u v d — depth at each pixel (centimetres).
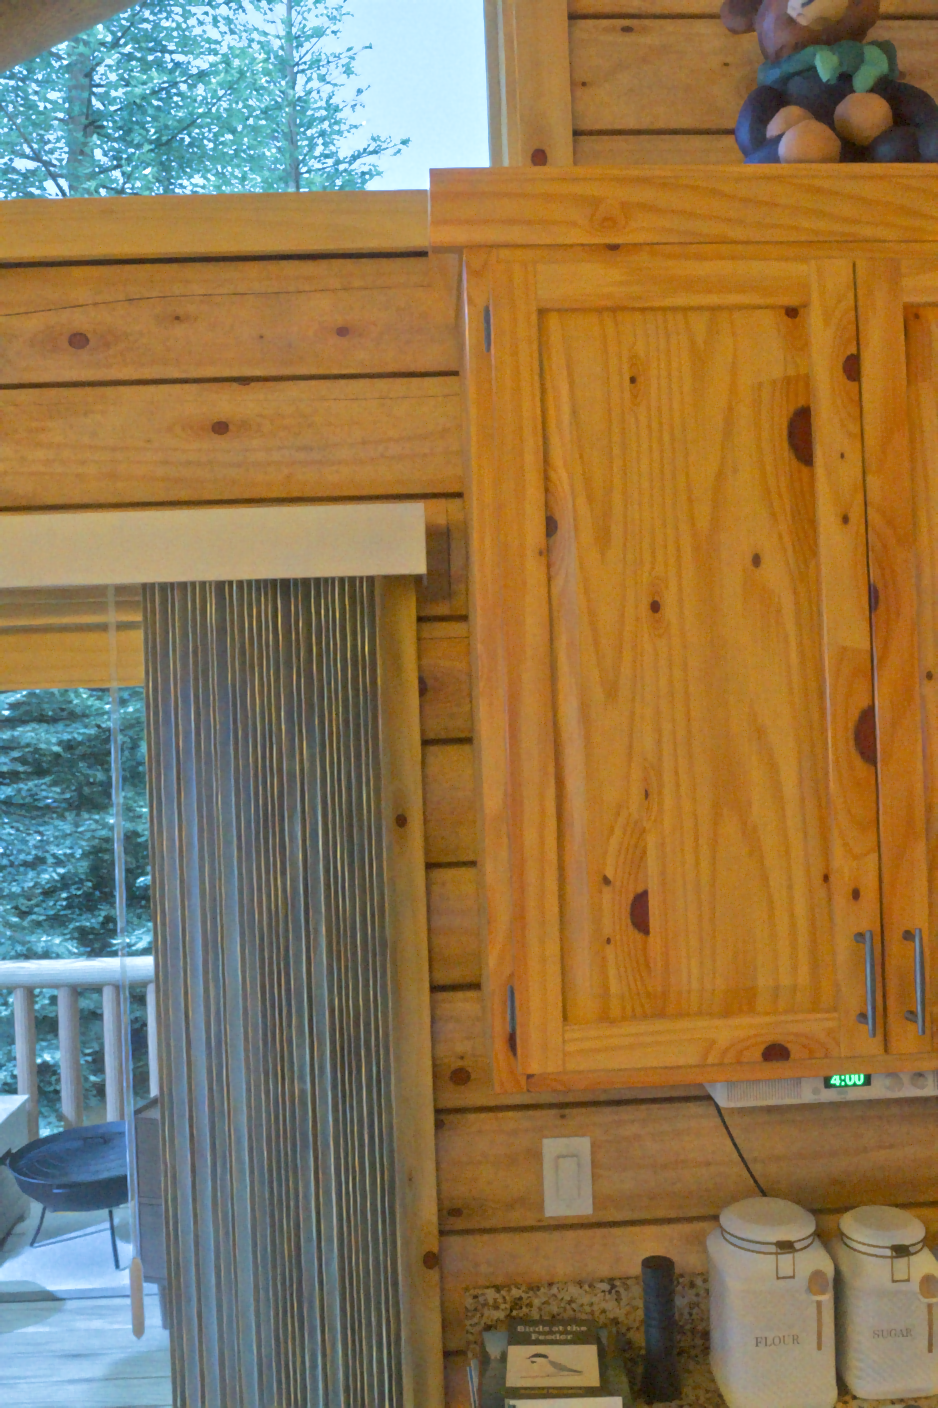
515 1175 170.1
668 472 140.0
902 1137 172.6
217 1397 158.1
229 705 160.9
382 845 164.3
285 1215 155.1
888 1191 173.4
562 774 140.1
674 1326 156.3
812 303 140.8
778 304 140.8
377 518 154.7
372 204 168.9
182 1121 156.8
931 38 175.6
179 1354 154.9
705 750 139.7
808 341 142.0
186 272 171.2
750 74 173.8
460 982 172.0
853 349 140.9
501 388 139.1
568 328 140.4
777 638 140.2
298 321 170.5
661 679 139.6
